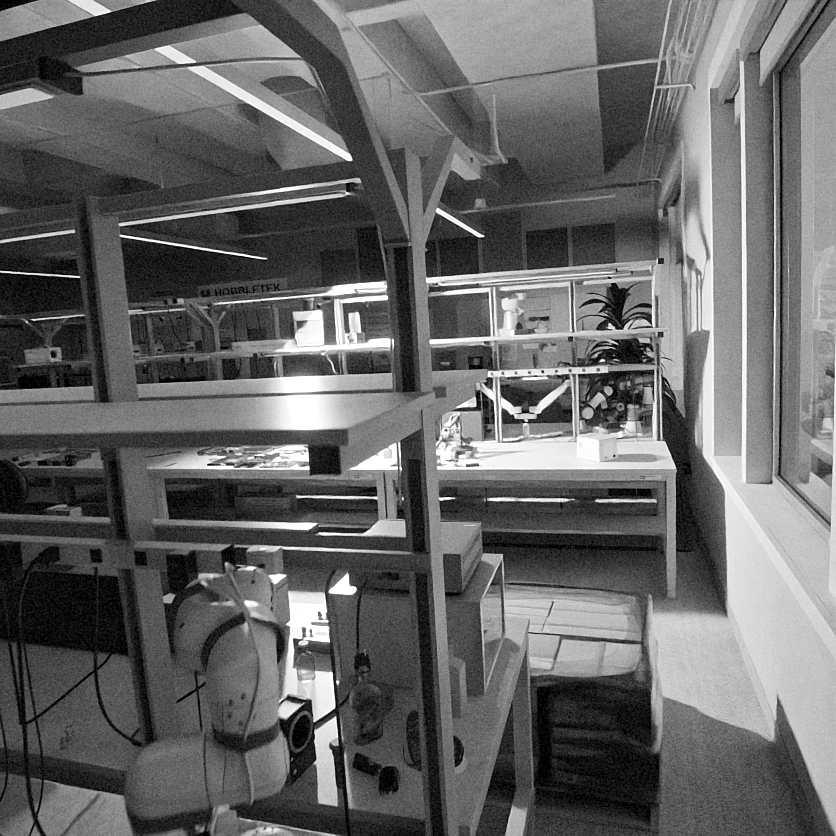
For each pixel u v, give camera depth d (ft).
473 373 4.389
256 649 2.353
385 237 3.242
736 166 12.606
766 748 8.469
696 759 8.368
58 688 5.820
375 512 17.494
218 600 2.877
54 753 4.863
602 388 17.262
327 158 19.861
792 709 7.697
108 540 3.976
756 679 9.691
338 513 17.584
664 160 24.018
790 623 7.781
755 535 9.744
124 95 16.823
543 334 15.266
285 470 15.070
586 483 16.032
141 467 4.130
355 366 33.799
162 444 2.469
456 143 4.290
